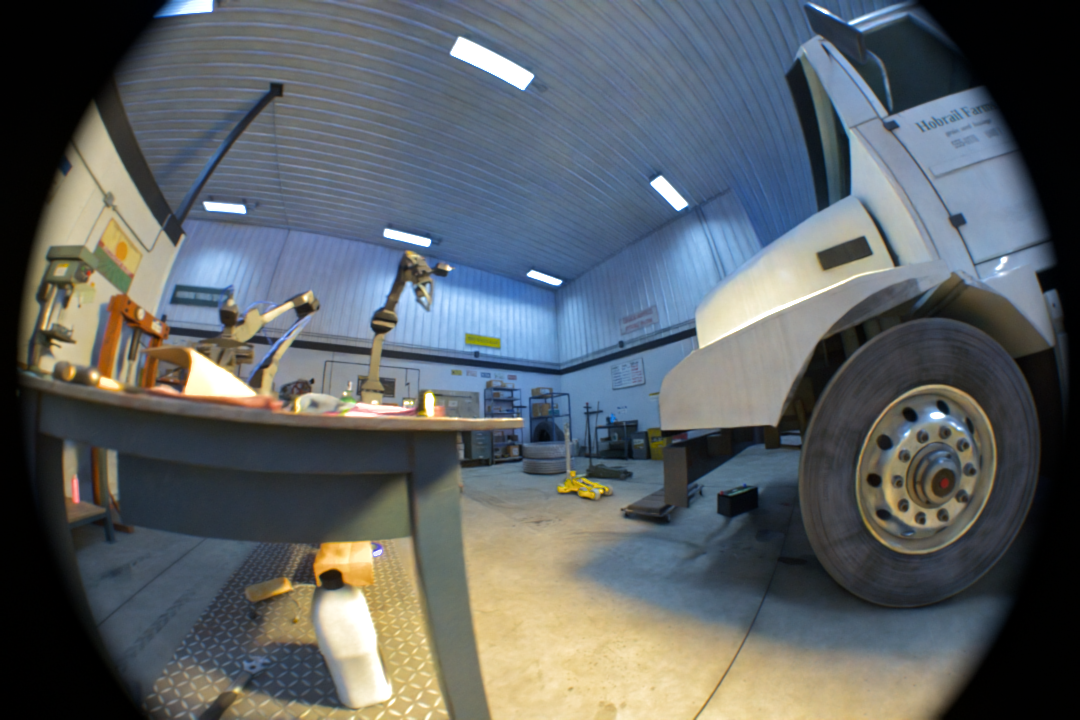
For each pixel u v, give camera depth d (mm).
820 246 958
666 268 5973
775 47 1382
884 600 298
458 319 7143
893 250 613
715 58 1943
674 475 1137
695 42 1794
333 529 296
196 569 515
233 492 215
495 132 3570
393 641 425
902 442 403
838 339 1076
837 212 847
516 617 909
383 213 5045
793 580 733
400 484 376
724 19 1310
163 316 2379
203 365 214
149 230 682
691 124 3220
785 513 1445
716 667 464
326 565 602
